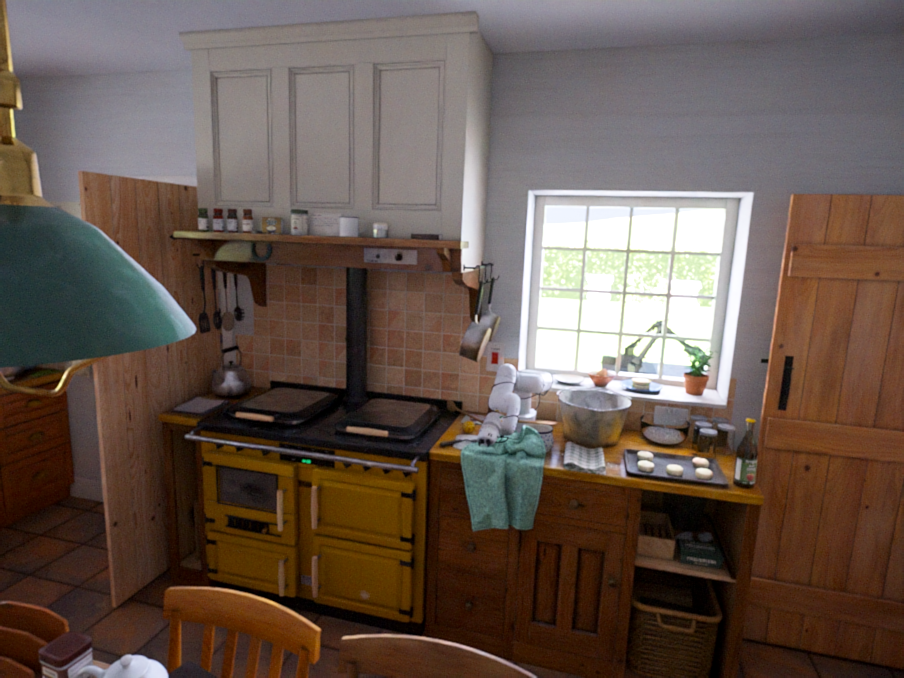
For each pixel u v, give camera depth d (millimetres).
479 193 2530
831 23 2114
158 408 2797
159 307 622
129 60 2889
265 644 2453
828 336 2288
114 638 2458
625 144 2498
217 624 1379
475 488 2282
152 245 2677
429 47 2201
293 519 2502
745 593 2097
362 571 2448
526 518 2249
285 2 2088
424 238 2229
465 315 2816
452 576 2414
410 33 2206
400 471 2368
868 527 2362
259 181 2501
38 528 3323
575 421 2426
